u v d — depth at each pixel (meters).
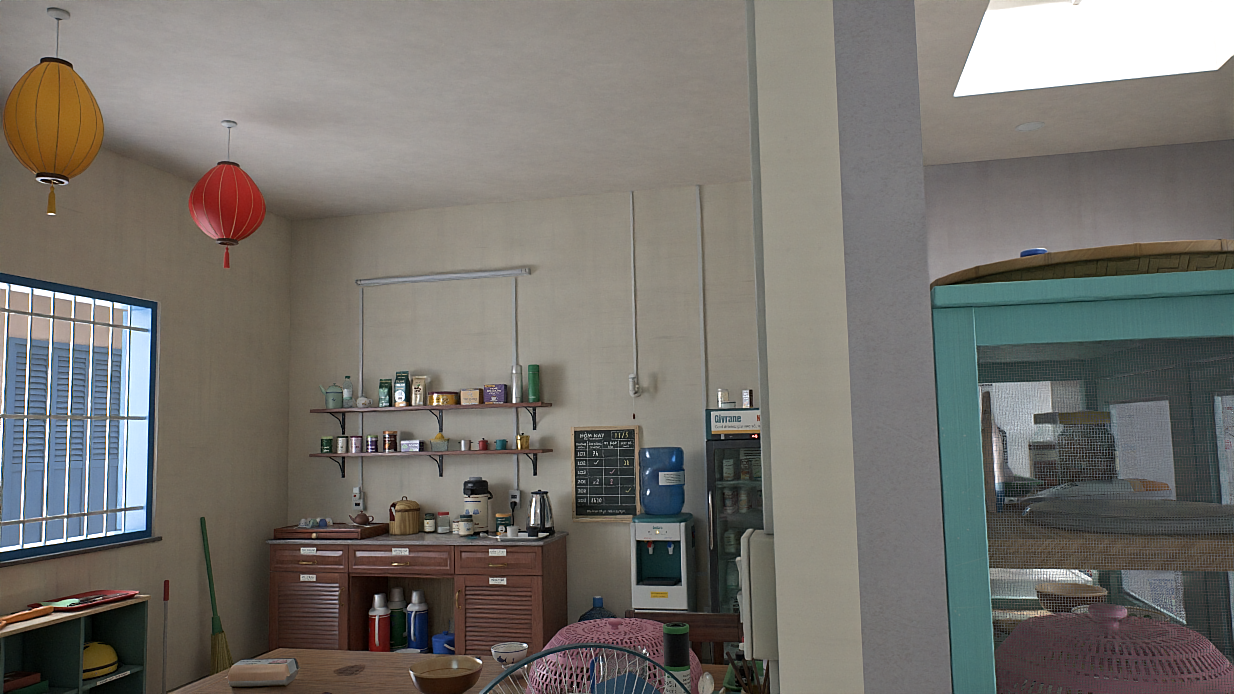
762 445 0.883
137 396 4.760
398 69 3.612
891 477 0.787
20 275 3.989
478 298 5.693
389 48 3.415
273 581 5.311
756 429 4.636
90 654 3.981
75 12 3.074
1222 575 1.137
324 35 3.292
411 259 5.826
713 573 4.622
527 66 3.611
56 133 2.921
